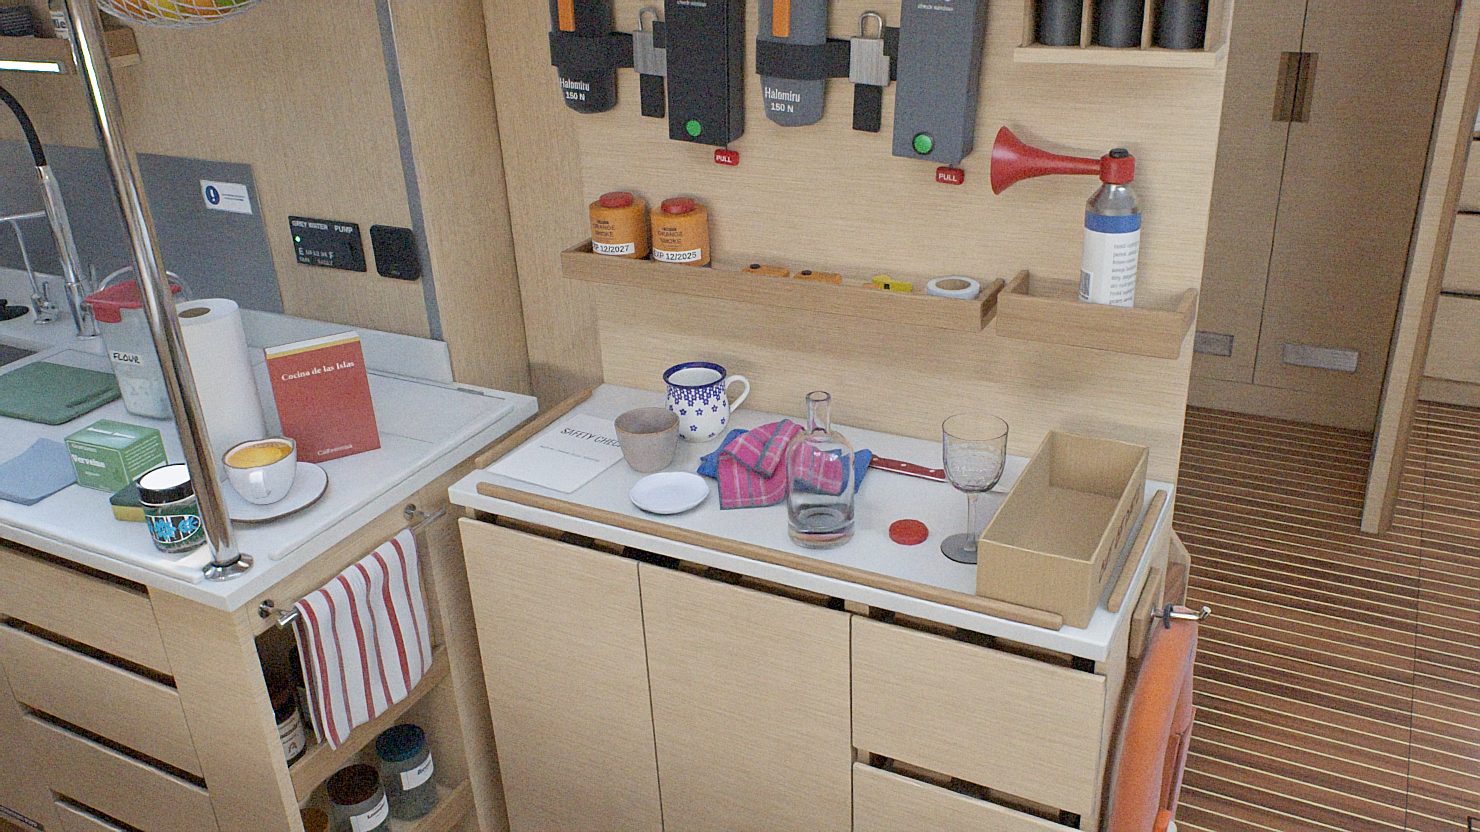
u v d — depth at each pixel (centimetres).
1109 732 143.2
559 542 165.3
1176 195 146.0
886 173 162.3
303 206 198.6
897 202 163.2
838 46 155.5
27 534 159.3
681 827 176.6
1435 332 371.2
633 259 175.2
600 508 161.9
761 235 175.1
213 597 144.3
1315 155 344.2
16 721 186.8
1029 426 167.4
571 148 191.6
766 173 170.7
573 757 181.8
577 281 201.8
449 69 185.1
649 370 194.7
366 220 193.2
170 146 207.9
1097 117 146.7
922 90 149.1
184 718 161.7
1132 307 144.3
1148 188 147.2
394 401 192.3
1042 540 148.7
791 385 183.1
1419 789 232.8
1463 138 271.1
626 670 168.6
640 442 166.2
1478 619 280.5
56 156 222.8
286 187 198.7
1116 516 137.9
